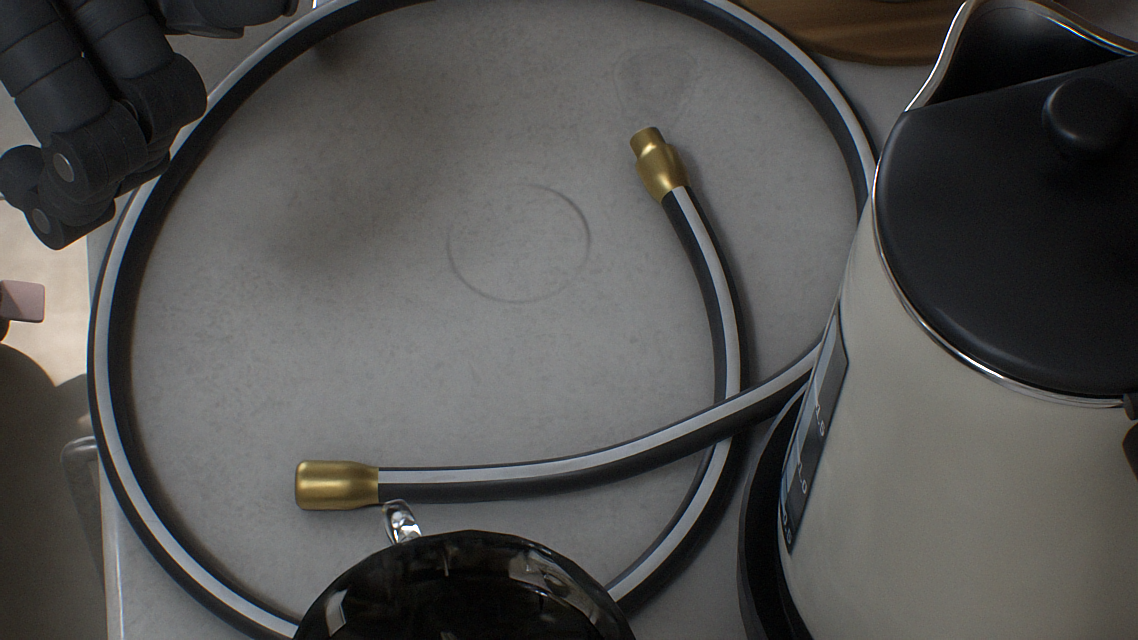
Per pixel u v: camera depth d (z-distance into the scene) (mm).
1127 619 851
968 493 814
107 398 1009
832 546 888
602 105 1085
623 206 1061
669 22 1104
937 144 800
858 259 819
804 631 935
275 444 1012
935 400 796
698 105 1084
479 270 1047
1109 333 767
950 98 844
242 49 1102
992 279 776
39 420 2069
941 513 828
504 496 987
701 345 1029
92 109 840
